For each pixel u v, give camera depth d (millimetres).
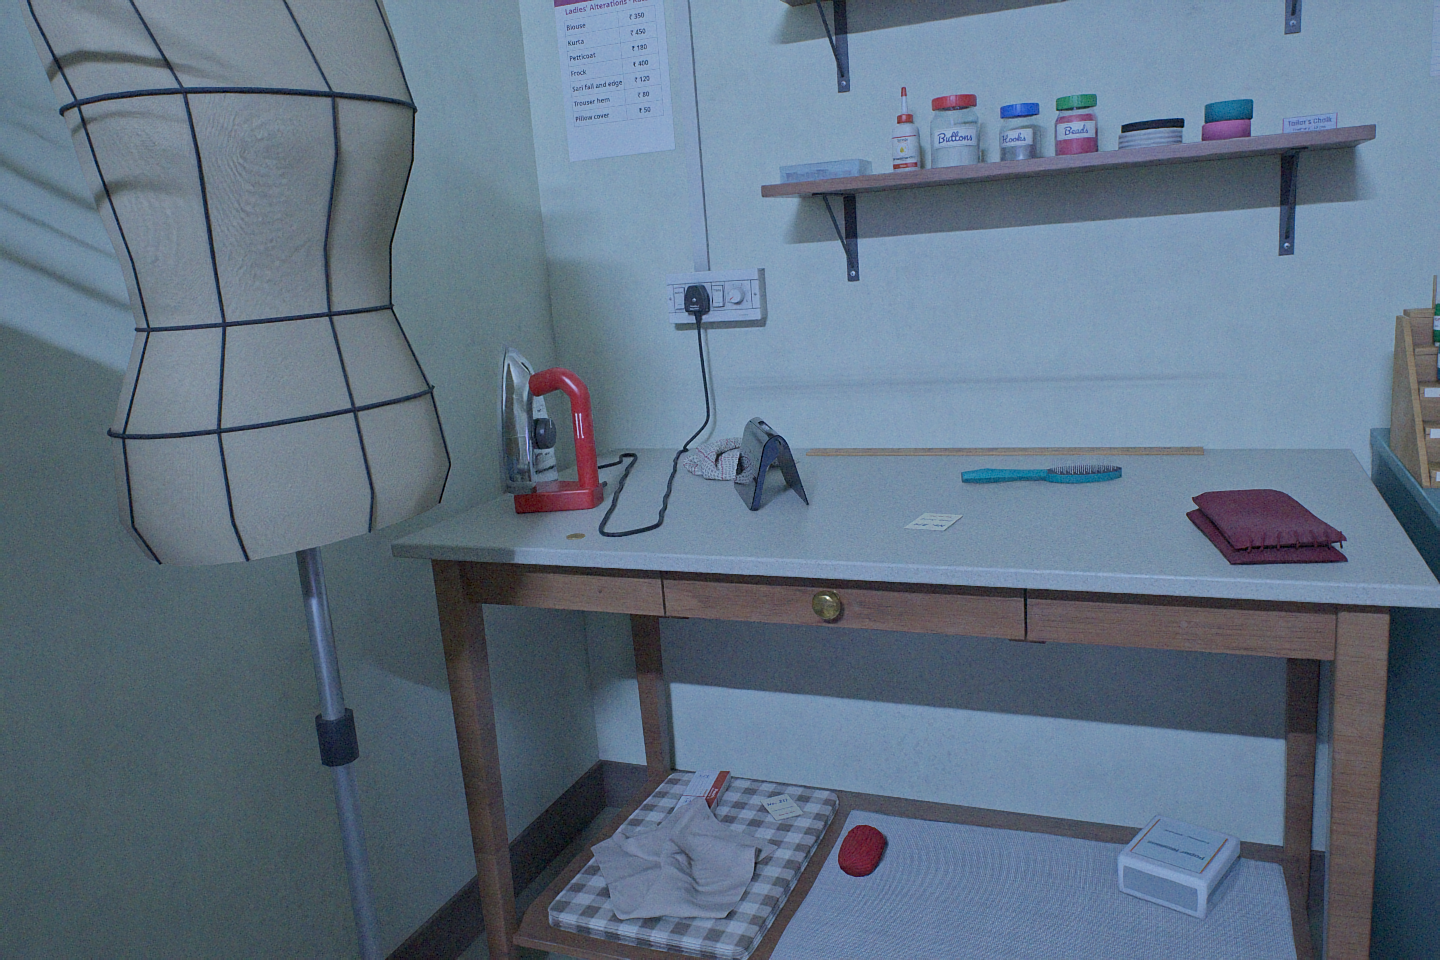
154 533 979
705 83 1858
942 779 1968
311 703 1510
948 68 1704
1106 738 1837
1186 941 1495
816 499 1533
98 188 947
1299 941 1479
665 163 1917
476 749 1548
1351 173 1530
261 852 1431
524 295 1983
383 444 1068
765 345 1919
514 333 1955
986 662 1889
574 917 1623
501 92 1911
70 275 1179
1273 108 1549
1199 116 1586
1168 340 1667
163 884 1294
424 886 1739
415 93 1699
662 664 2145
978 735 1924
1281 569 1090
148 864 1275
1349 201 1538
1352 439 1600
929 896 1640
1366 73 1498
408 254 1688
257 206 950
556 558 1380
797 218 1848
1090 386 1725
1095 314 1699
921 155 1748
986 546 1246
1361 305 1560
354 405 1043
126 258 974
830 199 1819
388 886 1660
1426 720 1204
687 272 1946
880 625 1283
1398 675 1366
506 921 1611
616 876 1717
